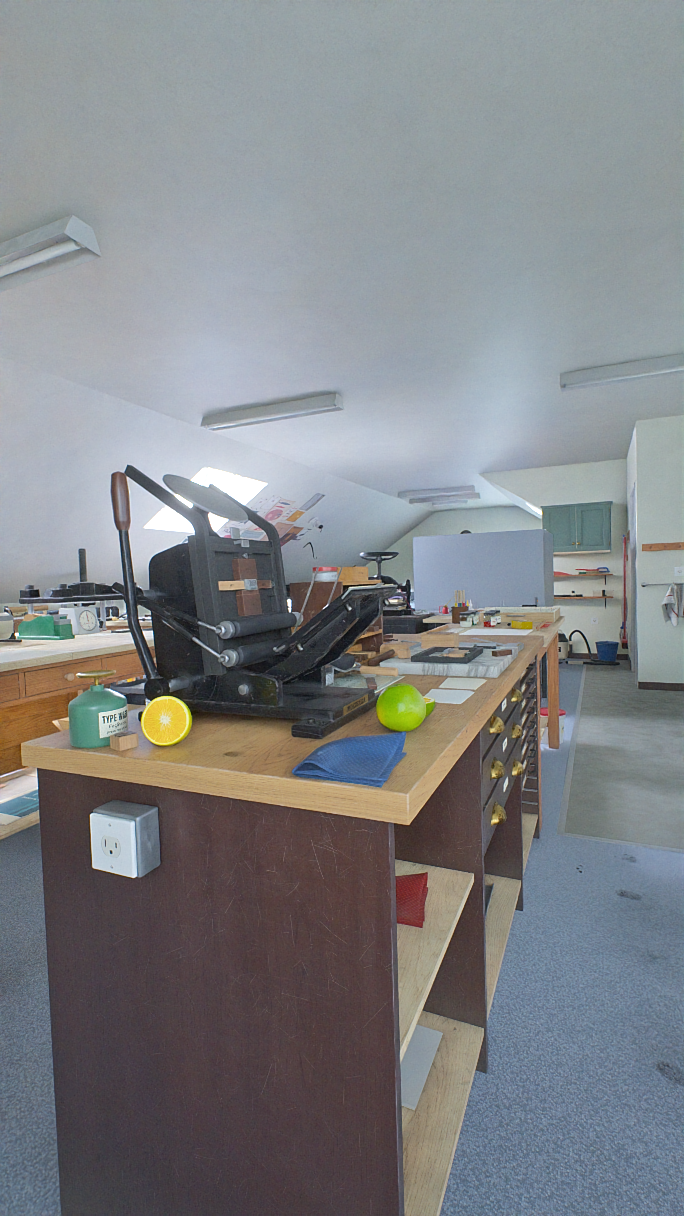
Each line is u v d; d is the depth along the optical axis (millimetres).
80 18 1423
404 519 11768
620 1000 1537
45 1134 1210
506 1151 1144
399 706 961
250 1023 837
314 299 2886
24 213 2156
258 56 1541
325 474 7629
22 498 4686
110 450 4780
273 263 2547
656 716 4489
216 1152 876
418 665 1565
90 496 5173
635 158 1966
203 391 4220
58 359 3546
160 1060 914
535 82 1649
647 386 4418
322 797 757
